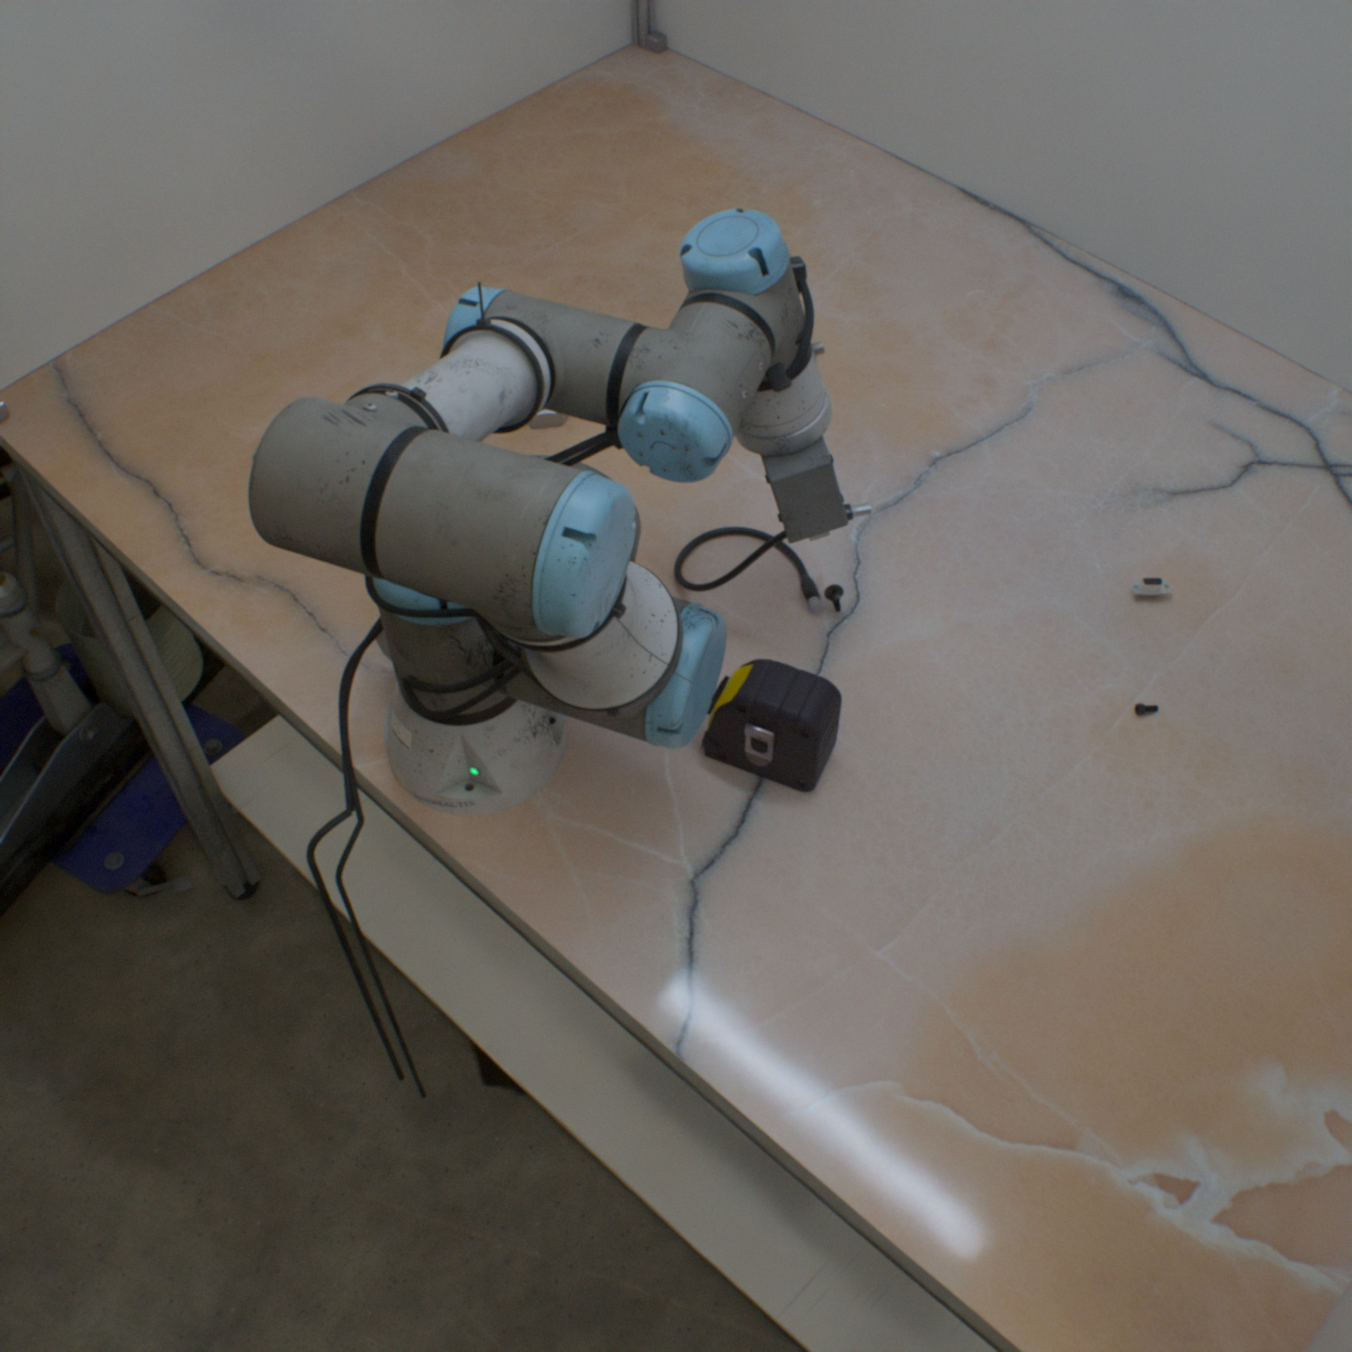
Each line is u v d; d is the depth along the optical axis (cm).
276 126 136.2
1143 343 133.2
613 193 147.3
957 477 122.0
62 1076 179.8
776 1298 142.0
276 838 174.9
